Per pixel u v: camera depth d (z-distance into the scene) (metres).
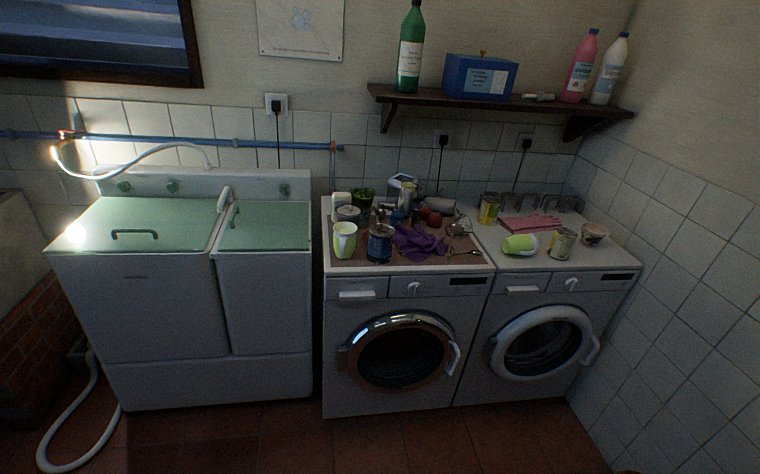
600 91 1.445
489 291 1.342
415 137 1.579
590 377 1.671
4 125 1.313
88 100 1.311
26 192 1.453
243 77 1.352
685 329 1.242
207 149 1.470
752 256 1.051
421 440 1.592
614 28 1.462
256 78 1.361
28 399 1.430
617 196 1.514
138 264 1.146
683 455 1.252
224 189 1.390
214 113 1.400
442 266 1.243
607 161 1.564
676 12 1.269
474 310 1.371
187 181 1.407
